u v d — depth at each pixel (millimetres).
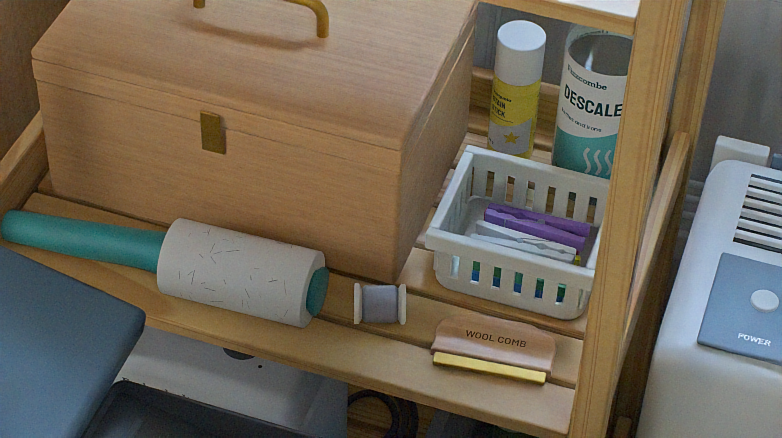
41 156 1228
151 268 1131
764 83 1416
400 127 1077
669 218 1235
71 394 889
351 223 1131
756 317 1091
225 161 1131
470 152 1177
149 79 1104
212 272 1105
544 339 1117
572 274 1098
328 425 1300
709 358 1074
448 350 1109
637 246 942
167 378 1207
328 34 1140
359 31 1145
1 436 863
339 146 1086
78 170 1187
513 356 1106
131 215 1205
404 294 1117
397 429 1484
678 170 1206
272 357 1119
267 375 1200
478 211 1207
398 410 1503
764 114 1435
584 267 1172
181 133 1127
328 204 1126
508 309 1146
